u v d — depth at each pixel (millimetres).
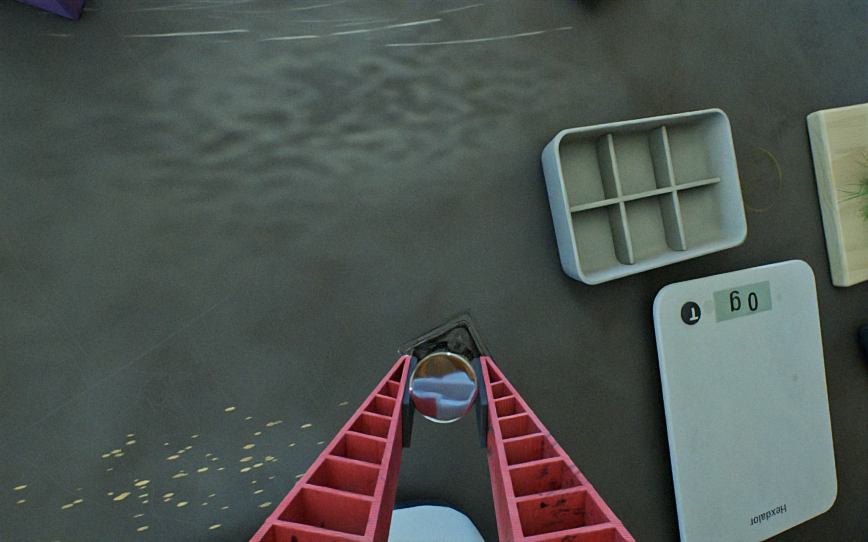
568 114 341
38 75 240
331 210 286
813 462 393
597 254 343
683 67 376
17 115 237
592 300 346
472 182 316
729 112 391
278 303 276
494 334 320
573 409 340
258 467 272
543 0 335
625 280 356
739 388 367
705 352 356
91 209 247
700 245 361
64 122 243
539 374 331
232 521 267
